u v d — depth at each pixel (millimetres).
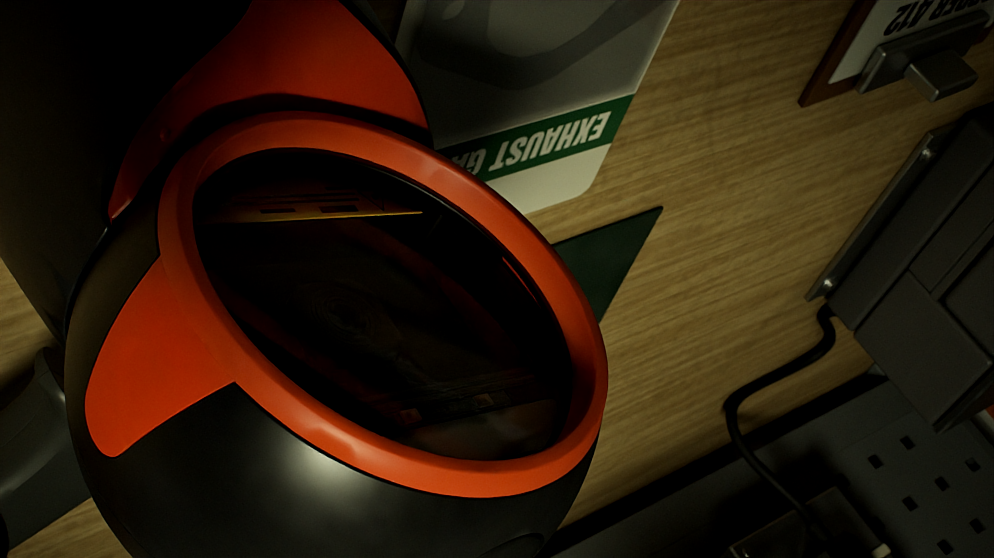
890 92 566
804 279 714
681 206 531
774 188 577
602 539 814
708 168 517
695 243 574
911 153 649
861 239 702
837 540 773
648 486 909
